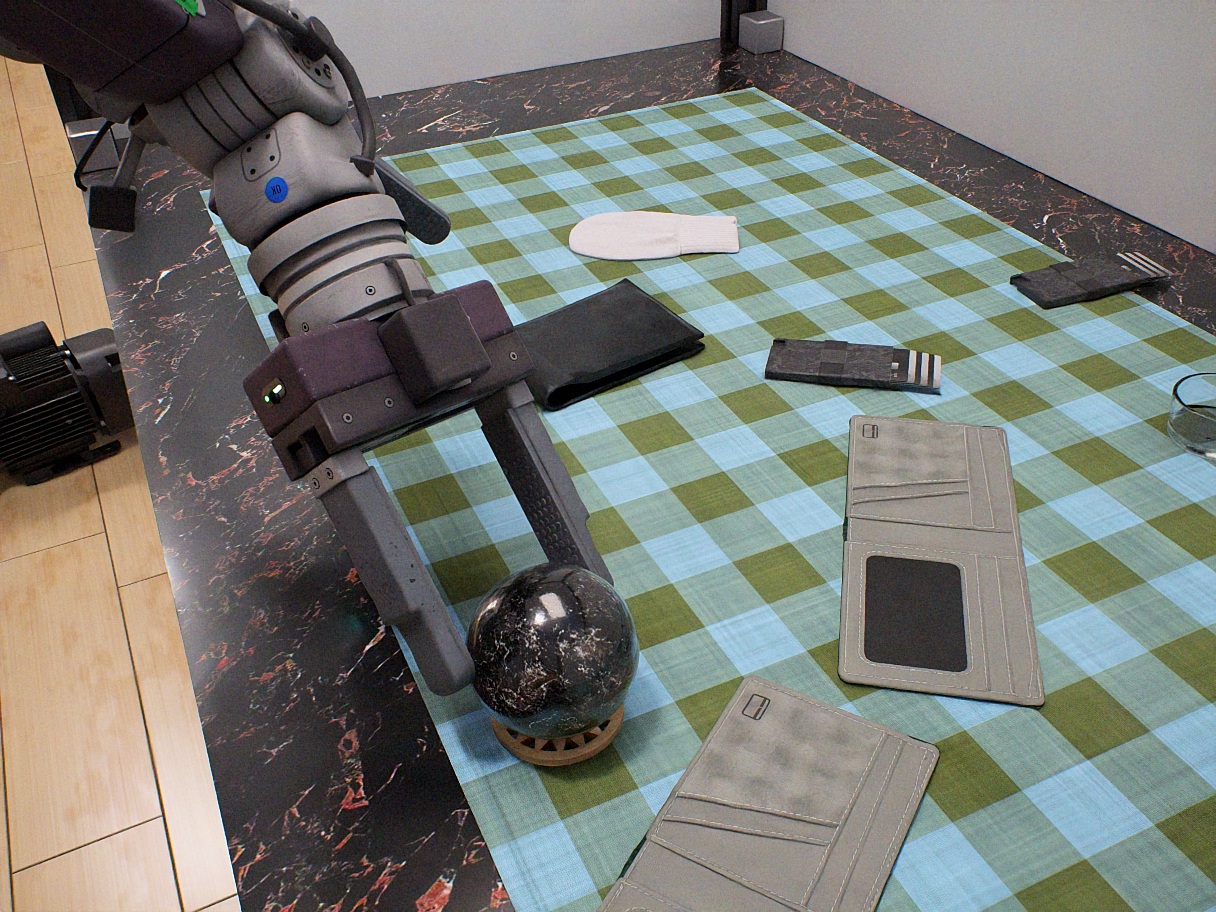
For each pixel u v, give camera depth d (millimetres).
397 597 450
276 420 460
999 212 926
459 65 1228
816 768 475
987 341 759
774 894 430
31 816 1377
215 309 829
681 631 547
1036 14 947
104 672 1565
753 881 434
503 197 978
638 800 468
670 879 436
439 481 650
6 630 1638
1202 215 854
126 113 589
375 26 1169
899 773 473
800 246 884
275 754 495
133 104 583
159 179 1034
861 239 891
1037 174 987
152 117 472
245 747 499
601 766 483
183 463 673
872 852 443
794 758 479
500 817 464
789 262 862
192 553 606
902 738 487
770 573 579
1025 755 482
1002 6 979
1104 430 672
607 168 1024
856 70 1187
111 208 622
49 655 1595
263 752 496
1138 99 878
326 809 471
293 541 612
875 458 650
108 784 1411
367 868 448
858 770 473
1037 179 978
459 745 494
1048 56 947
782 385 722
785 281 837
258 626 560
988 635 536
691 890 432
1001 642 531
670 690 516
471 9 1202
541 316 779
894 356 732
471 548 601
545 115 1146
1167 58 845
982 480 632
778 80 1213
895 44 1119
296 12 495
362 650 544
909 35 1097
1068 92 938
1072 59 925
